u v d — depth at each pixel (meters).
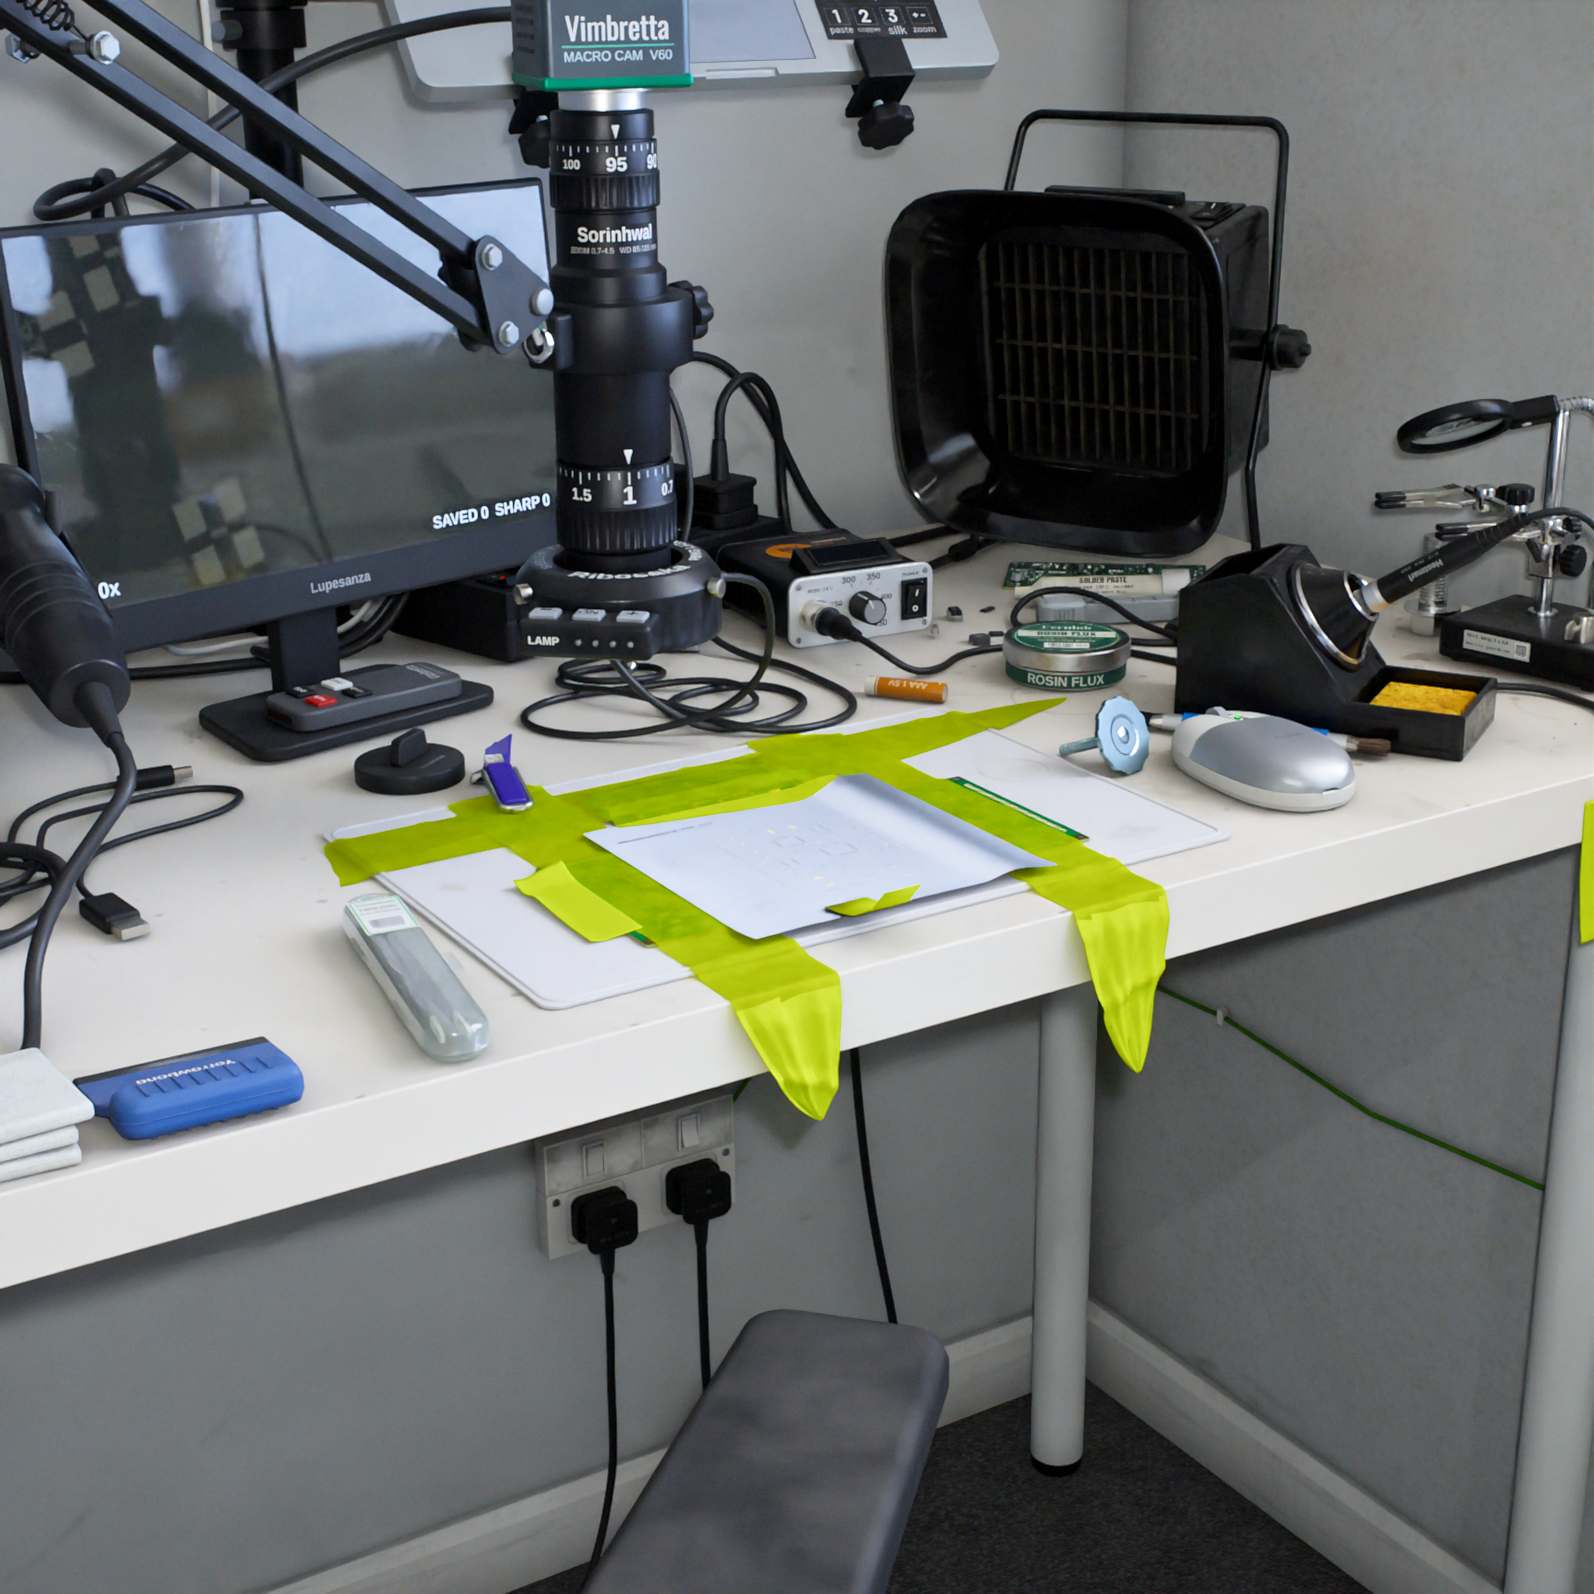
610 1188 1.688
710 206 1.540
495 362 1.283
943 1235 1.897
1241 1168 1.796
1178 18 1.627
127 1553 1.588
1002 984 1.000
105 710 0.969
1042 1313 1.830
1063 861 1.057
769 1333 0.852
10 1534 1.539
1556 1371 1.391
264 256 1.181
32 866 1.041
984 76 1.299
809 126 1.562
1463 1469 1.653
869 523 1.673
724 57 1.230
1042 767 1.175
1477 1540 1.654
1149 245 1.404
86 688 0.977
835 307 1.610
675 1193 1.712
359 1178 0.863
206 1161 0.829
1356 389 1.551
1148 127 1.672
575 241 1.021
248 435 1.188
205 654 1.380
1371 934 1.632
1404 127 1.477
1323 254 1.554
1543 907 1.498
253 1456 1.619
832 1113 1.802
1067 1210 1.794
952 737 1.220
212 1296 1.569
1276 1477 1.810
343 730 1.218
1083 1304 1.828
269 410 1.194
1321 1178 1.722
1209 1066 1.806
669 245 1.533
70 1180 0.804
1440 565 1.185
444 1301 1.665
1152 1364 1.917
